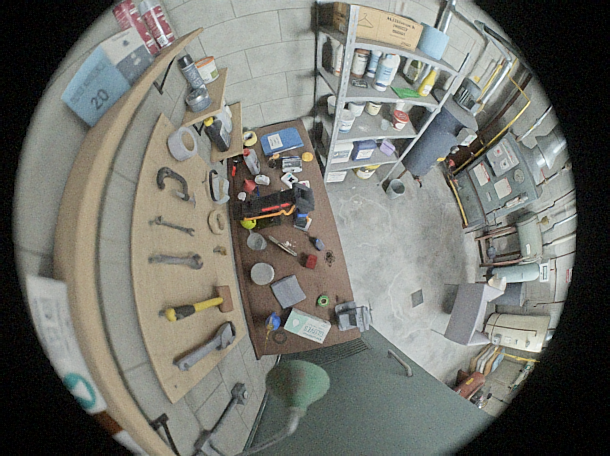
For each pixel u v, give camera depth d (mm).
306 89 996
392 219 1881
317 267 942
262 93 965
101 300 149
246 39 547
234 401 368
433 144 1137
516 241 984
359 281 1725
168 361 236
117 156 240
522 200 589
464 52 364
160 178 363
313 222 1013
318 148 1507
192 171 603
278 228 1017
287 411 159
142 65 132
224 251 703
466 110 720
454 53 437
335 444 216
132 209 295
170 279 370
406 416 229
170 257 359
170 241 412
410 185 1985
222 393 361
